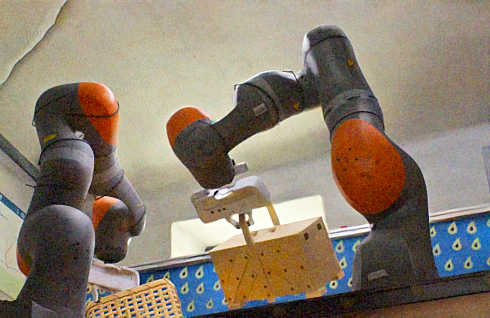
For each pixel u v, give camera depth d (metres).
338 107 1.899
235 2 2.953
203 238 4.074
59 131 2.129
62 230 1.903
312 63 1.990
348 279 2.853
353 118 1.833
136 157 3.799
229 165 2.011
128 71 3.266
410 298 0.506
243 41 3.136
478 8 3.017
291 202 3.790
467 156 3.598
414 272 1.544
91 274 2.313
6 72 3.248
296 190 3.798
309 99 2.051
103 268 2.349
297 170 3.852
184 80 3.327
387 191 1.708
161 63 3.233
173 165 3.862
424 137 3.704
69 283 1.869
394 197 1.723
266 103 1.982
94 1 2.927
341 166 1.730
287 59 3.229
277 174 3.876
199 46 3.152
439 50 3.209
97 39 3.103
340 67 1.945
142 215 2.409
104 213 2.400
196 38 3.114
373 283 1.544
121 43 3.123
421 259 1.619
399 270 1.541
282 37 3.121
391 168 1.709
